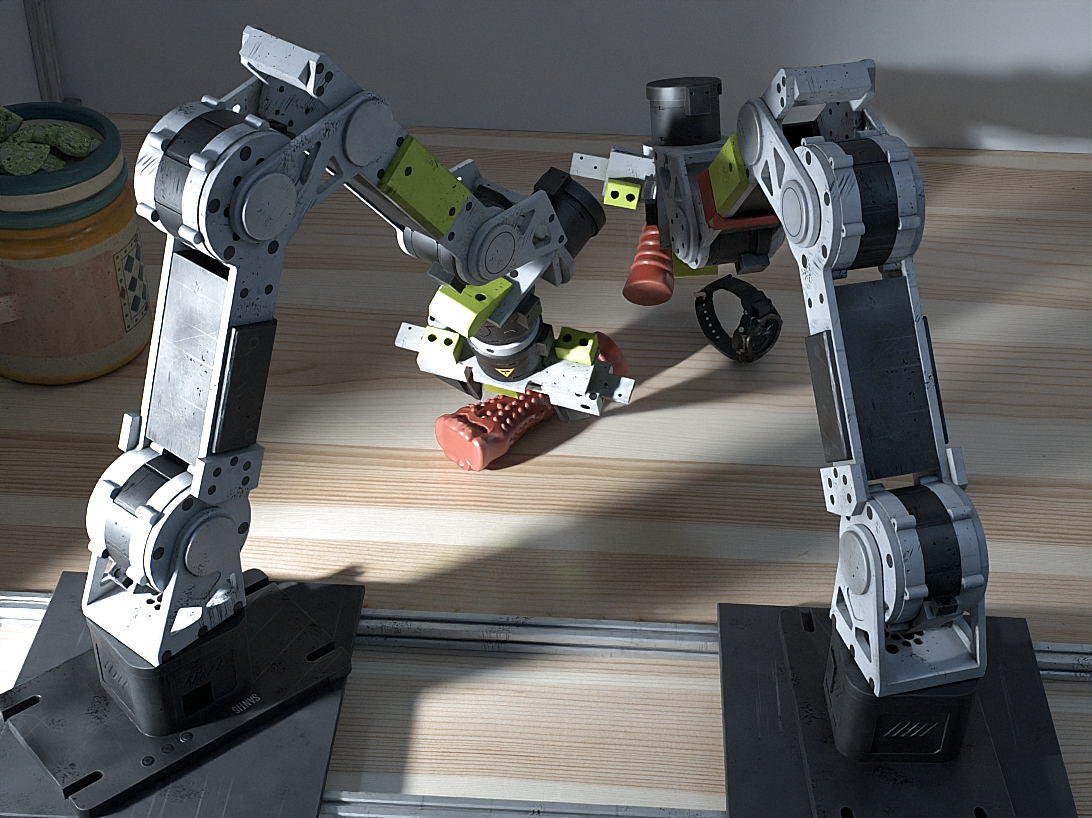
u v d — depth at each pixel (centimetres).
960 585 102.4
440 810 107.6
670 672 120.4
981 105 184.1
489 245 114.9
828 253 103.8
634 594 126.9
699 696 118.5
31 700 112.4
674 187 129.1
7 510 133.3
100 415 143.7
